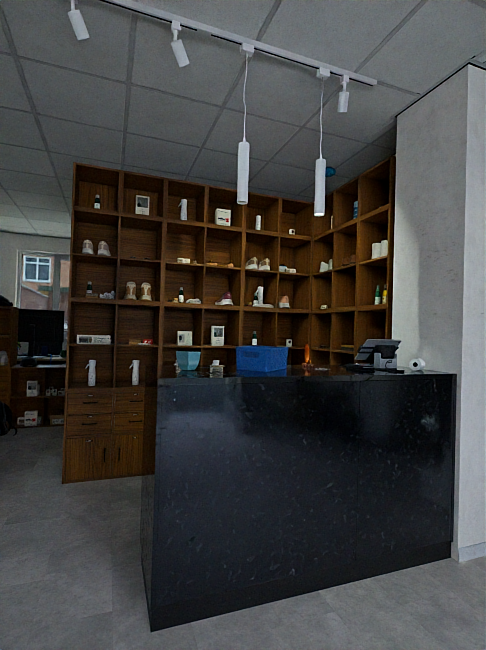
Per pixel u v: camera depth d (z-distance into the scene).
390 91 2.271
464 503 2.008
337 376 1.760
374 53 1.966
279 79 2.192
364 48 1.936
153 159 3.283
